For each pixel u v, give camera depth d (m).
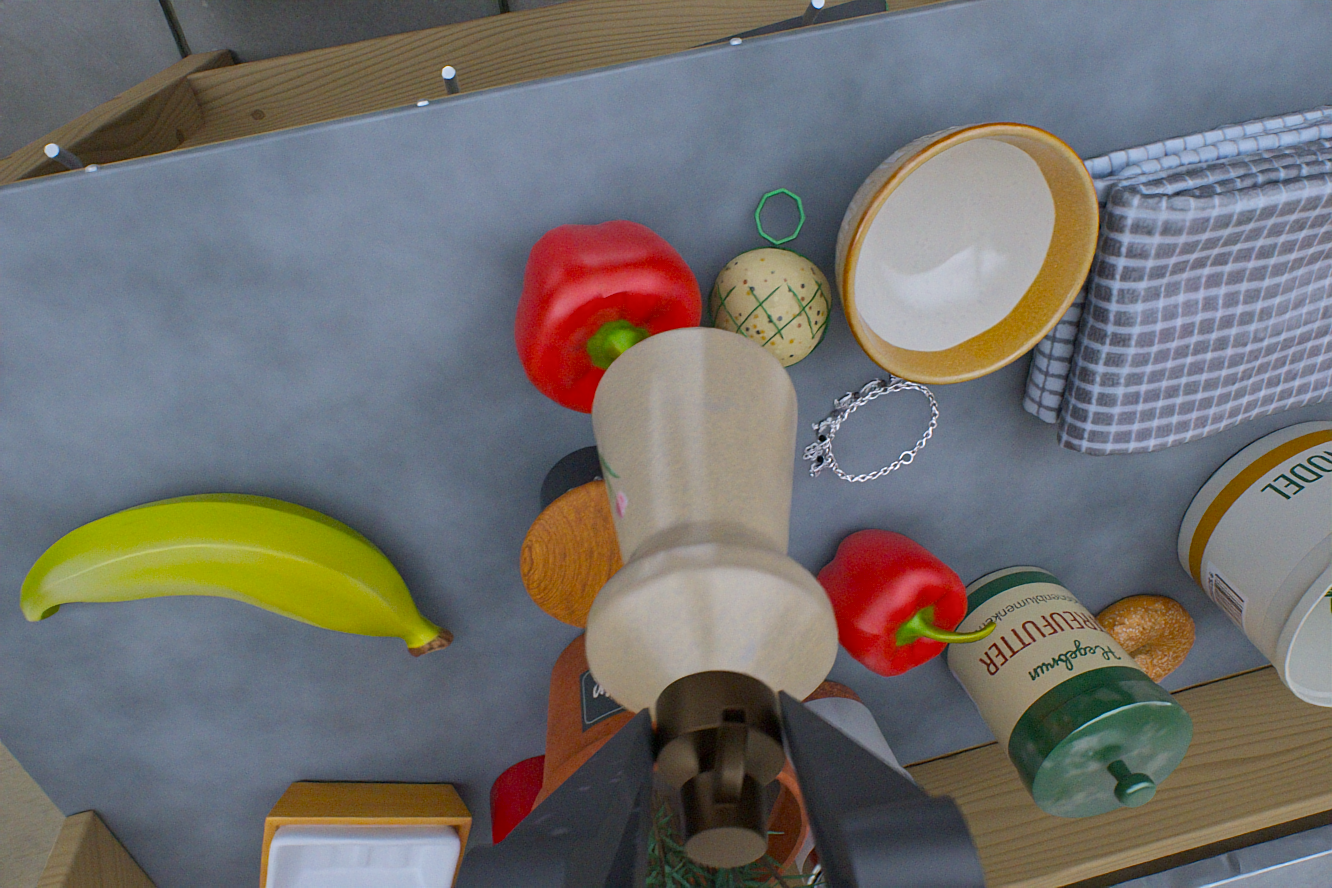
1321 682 0.564
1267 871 0.652
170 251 0.374
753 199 0.415
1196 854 0.706
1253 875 0.651
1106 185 0.409
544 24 0.936
